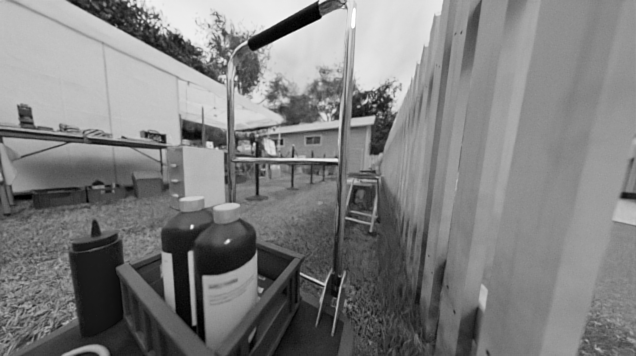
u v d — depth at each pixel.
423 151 0.524
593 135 0.108
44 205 1.285
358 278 0.620
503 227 0.174
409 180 0.675
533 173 0.145
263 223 1.134
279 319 0.245
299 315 0.291
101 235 0.254
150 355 0.208
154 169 2.320
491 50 0.217
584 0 0.118
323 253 0.796
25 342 0.370
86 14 1.682
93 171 1.813
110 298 0.255
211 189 1.514
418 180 0.537
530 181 0.148
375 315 0.473
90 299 0.238
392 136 1.763
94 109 1.788
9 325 0.395
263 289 0.301
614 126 0.103
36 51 1.460
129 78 2.020
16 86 1.391
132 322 0.249
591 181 0.110
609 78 0.103
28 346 0.229
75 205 1.422
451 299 0.268
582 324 0.117
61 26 1.565
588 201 0.111
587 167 0.110
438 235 0.340
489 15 0.228
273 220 1.199
